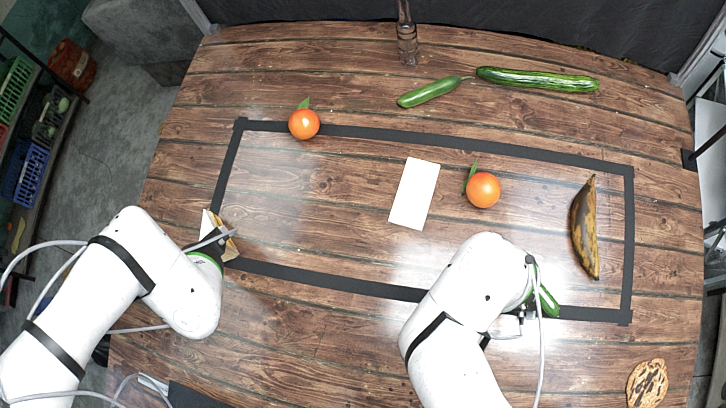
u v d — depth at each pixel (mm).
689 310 646
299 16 1039
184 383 803
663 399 598
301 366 778
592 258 702
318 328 797
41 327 316
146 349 842
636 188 760
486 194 752
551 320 720
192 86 1057
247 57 1049
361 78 957
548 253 761
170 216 937
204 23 1061
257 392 774
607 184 777
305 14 1027
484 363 428
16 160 1962
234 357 805
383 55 969
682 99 794
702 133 1050
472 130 869
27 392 249
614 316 692
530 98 869
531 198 801
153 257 483
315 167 905
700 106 1084
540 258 762
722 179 937
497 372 710
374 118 917
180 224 924
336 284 818
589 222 720
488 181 753
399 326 773
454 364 419
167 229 928
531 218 789
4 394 223
